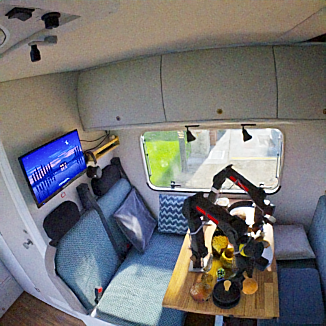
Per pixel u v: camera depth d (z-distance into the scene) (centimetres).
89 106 132.4
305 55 88.8
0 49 35.1
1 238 134.6
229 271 102.3
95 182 147.8
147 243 165.1
